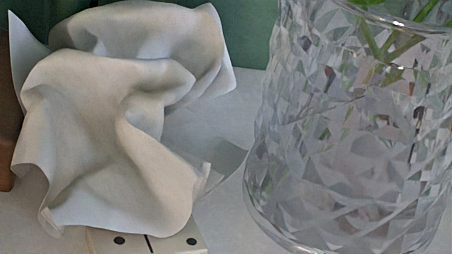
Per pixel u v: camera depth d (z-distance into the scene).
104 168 0.474
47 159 0.441
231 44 0.562
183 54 0.513
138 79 0.480
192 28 0.510
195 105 0.538
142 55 0.503
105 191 0.460
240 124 0.531
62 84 0.480
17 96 0.468
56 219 0.416
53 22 0.558
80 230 0.457
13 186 0.466
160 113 0.460
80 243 0.451
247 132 0.527
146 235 0.449
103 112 0.490
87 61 0.468
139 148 0.452
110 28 0.505
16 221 0.455
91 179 0.461
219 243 0.464
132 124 0.458
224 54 0.527
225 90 0.531
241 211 0.482
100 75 0.470
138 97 0.462
